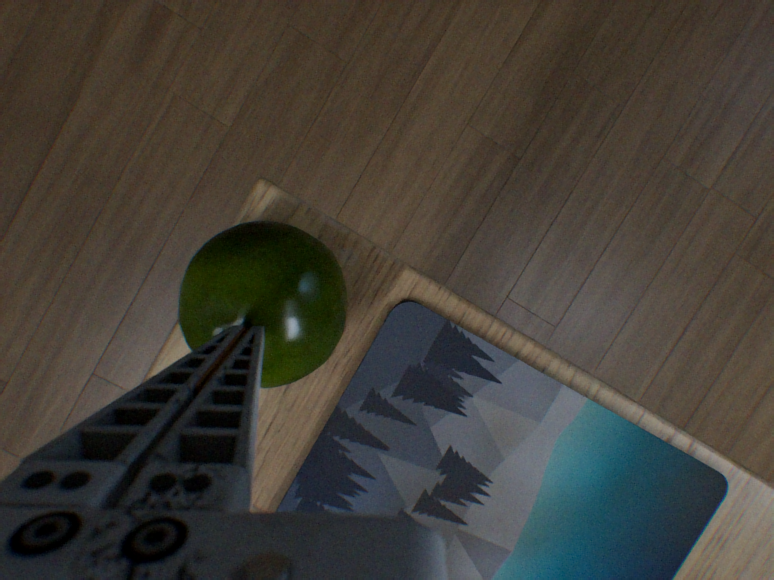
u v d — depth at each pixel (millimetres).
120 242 1151
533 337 1276
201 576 64
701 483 293
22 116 1097
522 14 1170
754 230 1296
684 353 1322
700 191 1268
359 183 1185
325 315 202
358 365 268
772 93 1252
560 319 1277
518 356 276
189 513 75
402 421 271
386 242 1209
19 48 1079
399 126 1176
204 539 70
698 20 1211
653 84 1221
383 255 262
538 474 283
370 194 1190
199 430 108
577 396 279
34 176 1115
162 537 69
